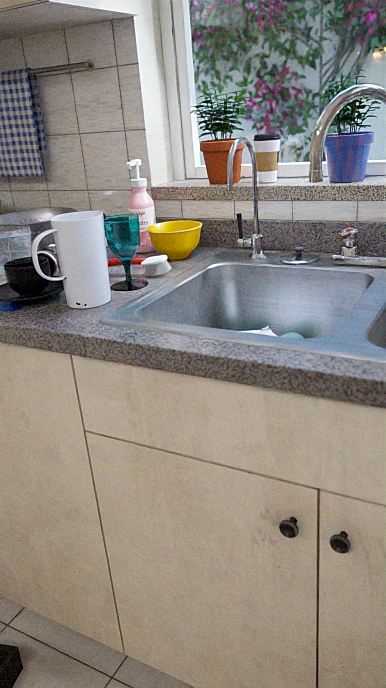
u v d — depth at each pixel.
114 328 0.956
